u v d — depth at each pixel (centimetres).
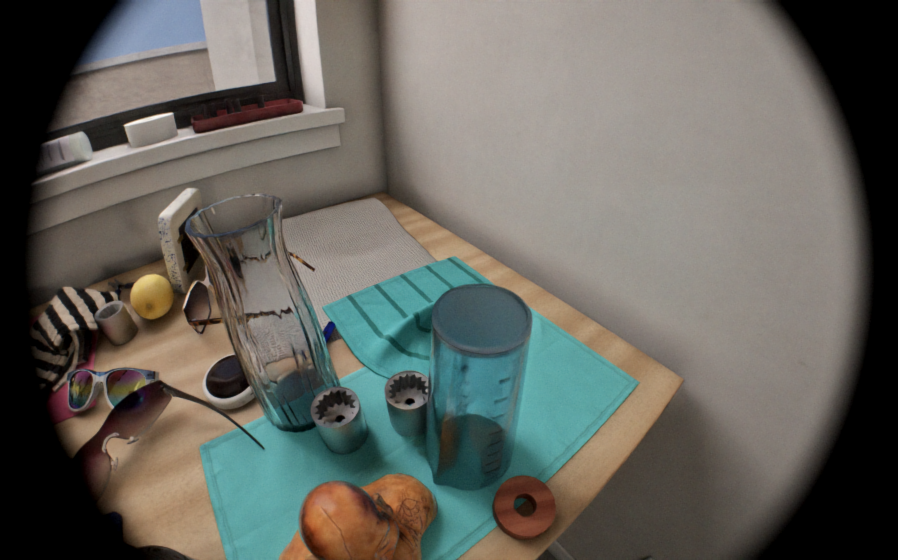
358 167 74.9
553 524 22.7
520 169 47.2
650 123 30.7
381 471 26.4
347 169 73.5
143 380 28.8
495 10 39.8
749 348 29.0
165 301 39.7
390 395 27.9
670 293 35.1
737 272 28.3
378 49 64.6
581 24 32.0
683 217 31.3
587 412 31.1
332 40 58.3
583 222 41.8
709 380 33.7
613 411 31.0
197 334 38.9
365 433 28.5
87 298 36.7
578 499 24.2
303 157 66.1
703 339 33.2
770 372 27.6
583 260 43.8
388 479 23.1
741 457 32.0
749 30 20.4
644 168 33.0
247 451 26.8
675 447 39.8
